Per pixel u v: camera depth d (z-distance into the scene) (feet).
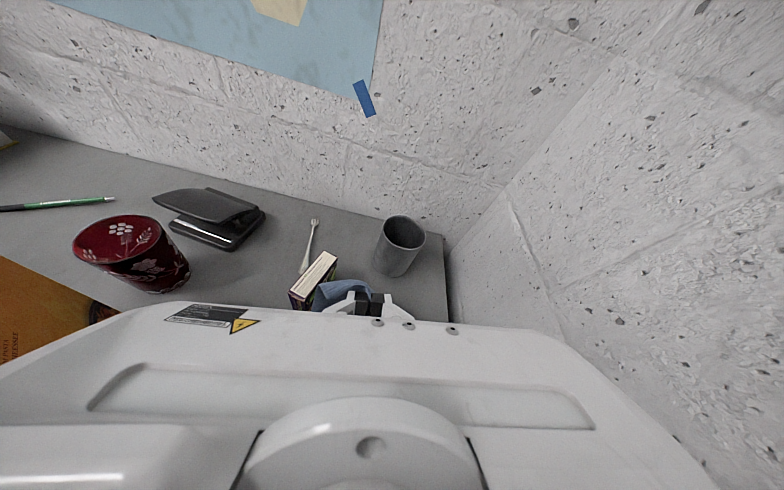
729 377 0.452
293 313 0.328
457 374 0.252
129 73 1.087
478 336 0.332
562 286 0.853
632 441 0.199
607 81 0.871
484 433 0.189
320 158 1.350
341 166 1.380
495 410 0.222
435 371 0.252
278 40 0.926
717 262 0.502
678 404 0.509
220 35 0.931
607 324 0.680
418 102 1.056
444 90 1.007
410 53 0.917
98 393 0.181
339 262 1.368
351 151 1.292
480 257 1.462
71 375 0.185
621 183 0.735
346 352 0.263
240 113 1.185
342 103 1.094
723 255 0.496
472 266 1.534
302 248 1.363
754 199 0.474
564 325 0.809
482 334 0.338
